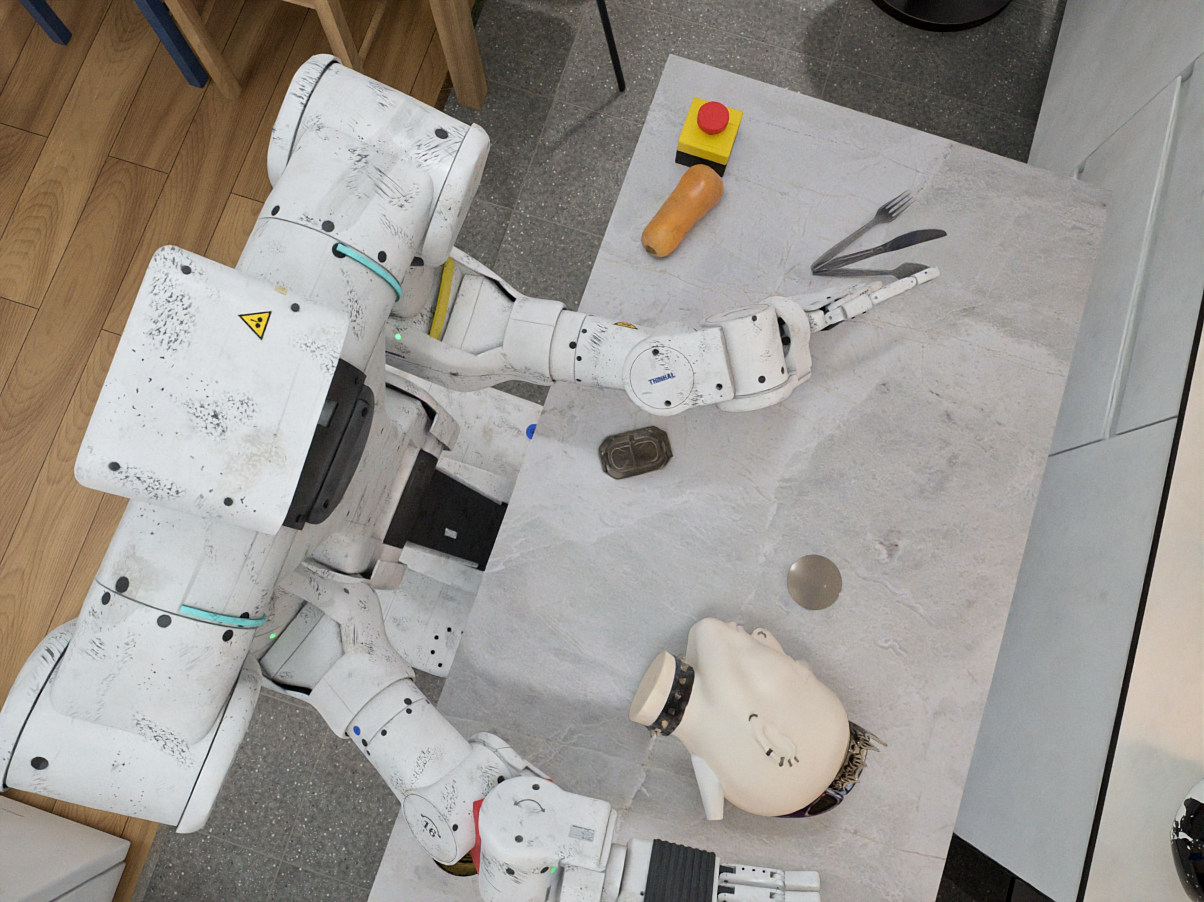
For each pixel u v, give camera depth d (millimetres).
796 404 1059
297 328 422
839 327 1076
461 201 594
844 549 1029
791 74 2026
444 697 997
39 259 1939
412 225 568
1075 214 1103
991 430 1054
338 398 536
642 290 1083
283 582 768
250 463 411
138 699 501
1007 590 1021
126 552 492
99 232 1950
